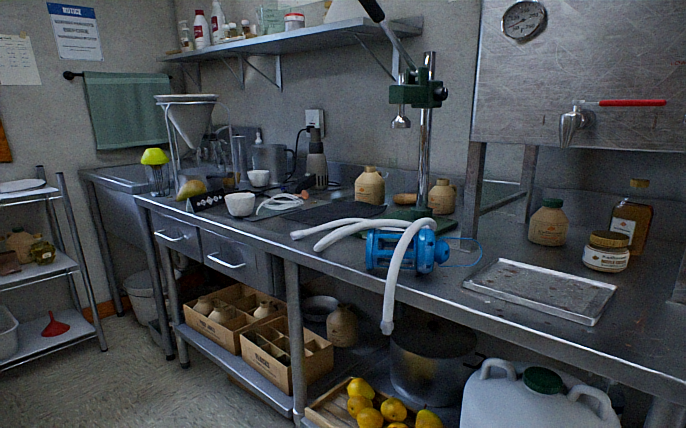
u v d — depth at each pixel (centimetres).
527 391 80.7
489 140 77.0
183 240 131.9
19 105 172.5
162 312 172.1
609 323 59.2
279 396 124.7
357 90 142.9
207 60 198.7
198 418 146.8
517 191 112.4
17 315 189.4
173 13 207.9
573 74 65.0
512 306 64.4
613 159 97.2
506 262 79.2
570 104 66.4
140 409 151.7
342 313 147.4
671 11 55.4
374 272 78.0
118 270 217.7
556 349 56.0
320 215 116.6
